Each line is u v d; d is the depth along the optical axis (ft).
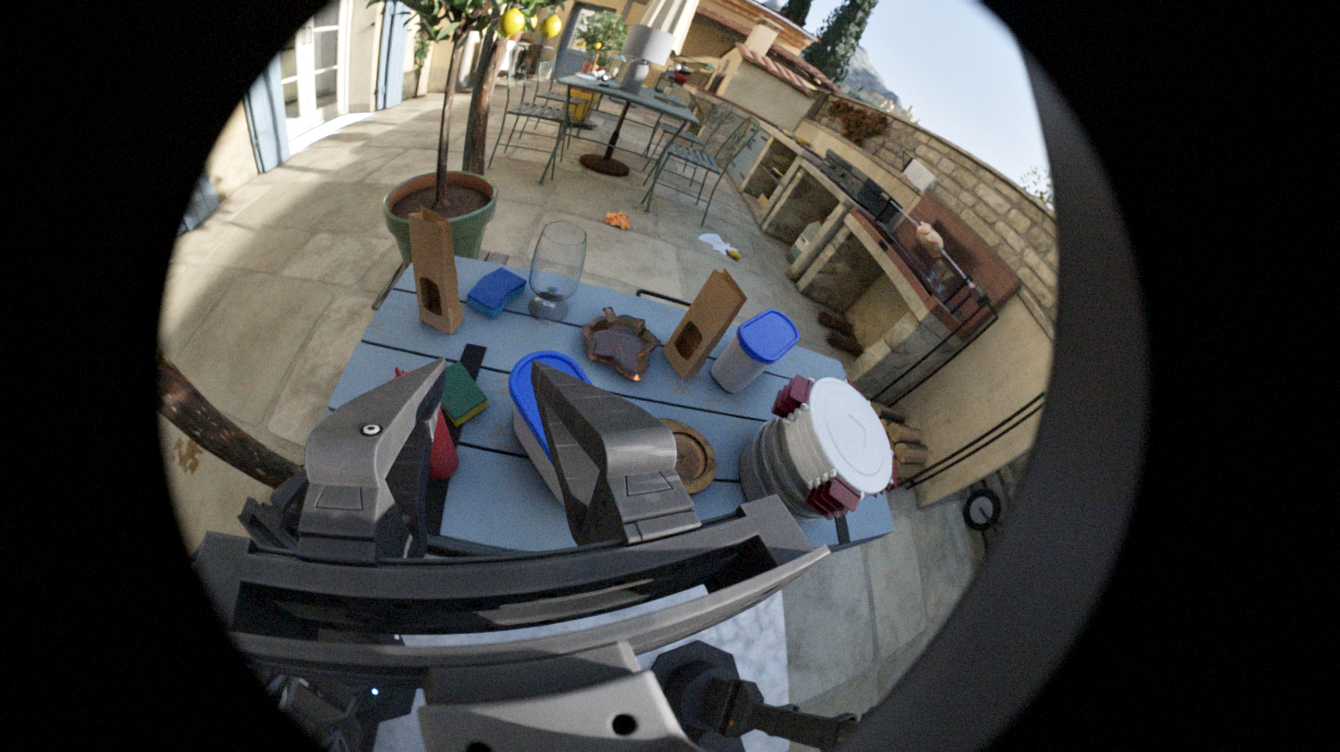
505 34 1.248
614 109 14.146
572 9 12.361
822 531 1.739
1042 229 4.395
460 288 1.750
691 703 1.189
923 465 5.098
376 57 4.817
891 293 6.536
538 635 1.383
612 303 2.155
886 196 5.547
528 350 1.704
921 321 4.240
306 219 3.242
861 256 6.526
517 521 1.213
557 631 1.436
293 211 3.172
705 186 9.828
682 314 2.364
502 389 1.520
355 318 2.949
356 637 0.825
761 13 11.938
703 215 8.062
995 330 3.902
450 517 1.102
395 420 0.207
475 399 1.346
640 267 5.524
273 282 2.484
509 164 6.318
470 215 2.579
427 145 5.848
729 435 1.895
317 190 3.669
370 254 3.508
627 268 5.370
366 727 0.569
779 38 13.829
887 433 5.013
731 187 11.088
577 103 6.797
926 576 4.004
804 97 9.490
